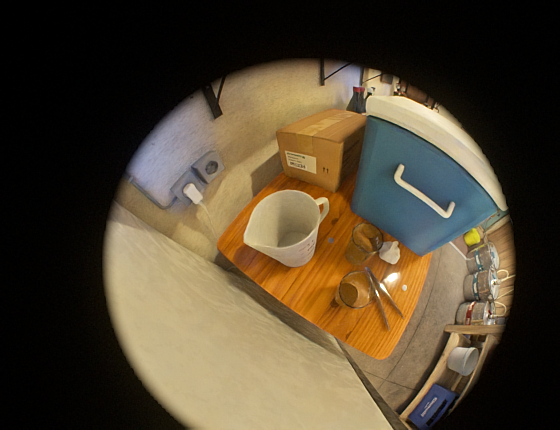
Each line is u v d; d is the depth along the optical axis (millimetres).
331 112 343
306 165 380
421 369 823
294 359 212
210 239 457
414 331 952
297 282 360
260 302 486
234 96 165
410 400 719
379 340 306
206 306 176
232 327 182
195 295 175
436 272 1083
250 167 421
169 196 228
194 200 258
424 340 912
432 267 1101
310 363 231
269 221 311
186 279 190
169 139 130
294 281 363
